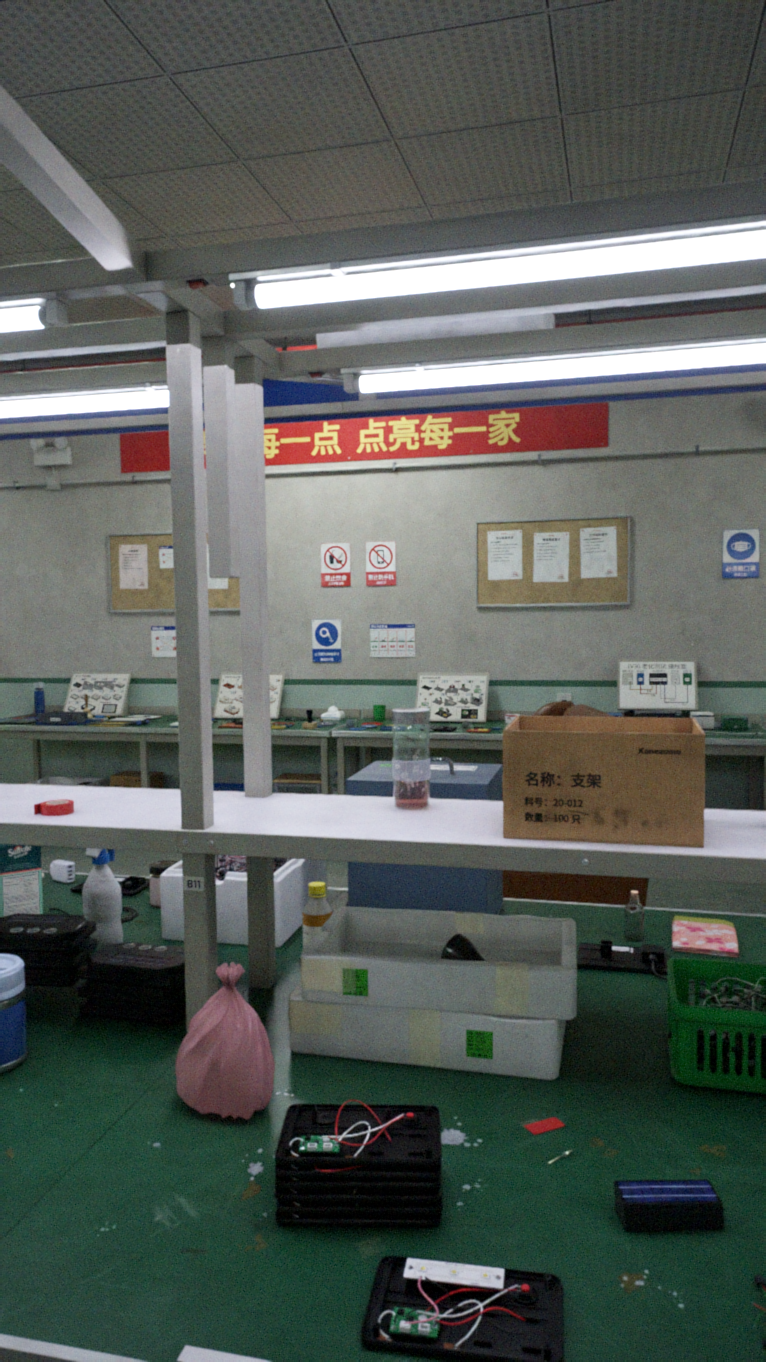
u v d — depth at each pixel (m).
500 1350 0.905
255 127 3.432
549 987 1.406
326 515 6.164
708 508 5.595
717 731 5.298
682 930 2.014
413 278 1.223
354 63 3.042
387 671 6.145
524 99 3.272
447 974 1.435
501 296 1.444
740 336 1.608
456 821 1.528
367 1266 1.024
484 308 1.452
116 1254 1.050
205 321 1.488
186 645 1.474
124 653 6.594
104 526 6.556
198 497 1.464
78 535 6.610
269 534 6.269
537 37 2.926
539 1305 0.961
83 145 3.554
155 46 2.947
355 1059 1.487
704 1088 1.388
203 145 3.559
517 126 3.451
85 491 6.571
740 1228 1.080
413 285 1.227
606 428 5.696
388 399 2.318
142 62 3.030
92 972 1.655
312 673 6.271
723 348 1.627
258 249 1.263
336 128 3.445
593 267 1.172
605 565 5.749
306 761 6.328
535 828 1.398
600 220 1.156
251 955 1.772
